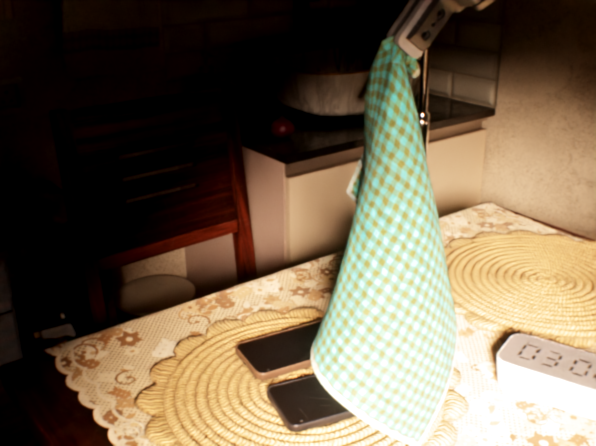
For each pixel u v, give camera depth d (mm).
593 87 1791
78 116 1414
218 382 812
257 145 1724
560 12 1817
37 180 1894
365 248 497
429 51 1632
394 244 489
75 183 1429
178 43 2011
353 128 1849
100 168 1467
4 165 1832
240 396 787
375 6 2328
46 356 876
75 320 1941
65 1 1700
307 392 774
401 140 482
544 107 1916
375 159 493
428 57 1636
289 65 2065
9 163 1838
